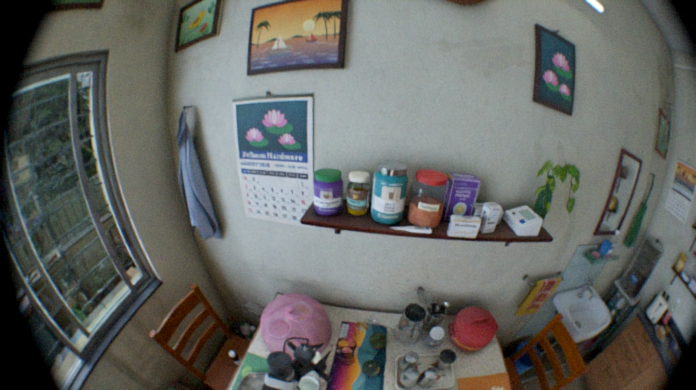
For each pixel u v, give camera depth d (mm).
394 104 613
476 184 587
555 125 539
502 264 793
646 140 378
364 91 608
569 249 722
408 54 546
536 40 428
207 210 793
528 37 440
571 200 486
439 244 785
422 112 611
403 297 926
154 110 617
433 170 677
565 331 538
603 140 495
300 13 504
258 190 785
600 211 615
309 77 607
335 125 660
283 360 368
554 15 364
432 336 724
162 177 738
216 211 874
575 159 564
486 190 677
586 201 616
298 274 948
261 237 888
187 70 616
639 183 483
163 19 457
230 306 1239
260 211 824
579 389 480
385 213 598
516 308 913
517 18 421
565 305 727
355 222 615
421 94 590
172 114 704
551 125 543
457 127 612
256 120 675
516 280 826
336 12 497
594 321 600
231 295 1162
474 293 878
